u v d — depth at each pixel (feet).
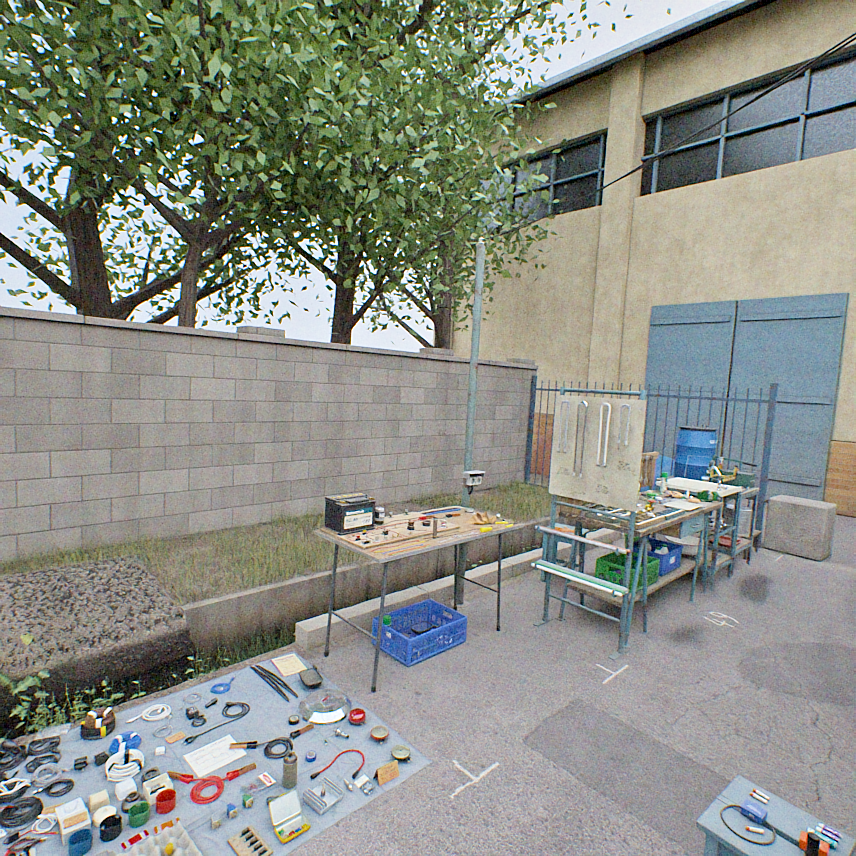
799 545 18.312
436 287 20.437
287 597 12.190
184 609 10.607
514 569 14.885
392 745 7.722
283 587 12.098
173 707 8.320
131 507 14.161
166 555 13.695
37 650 8.310
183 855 5.698
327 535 9.669
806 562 17.765
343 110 13.875
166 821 6.216
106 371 13.438
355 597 13.588
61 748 7.301
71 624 9.109
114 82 16.603
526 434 26.382
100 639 8.894
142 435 14.171
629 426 10.527
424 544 9.443
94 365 13.243
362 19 16.066
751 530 17.126
